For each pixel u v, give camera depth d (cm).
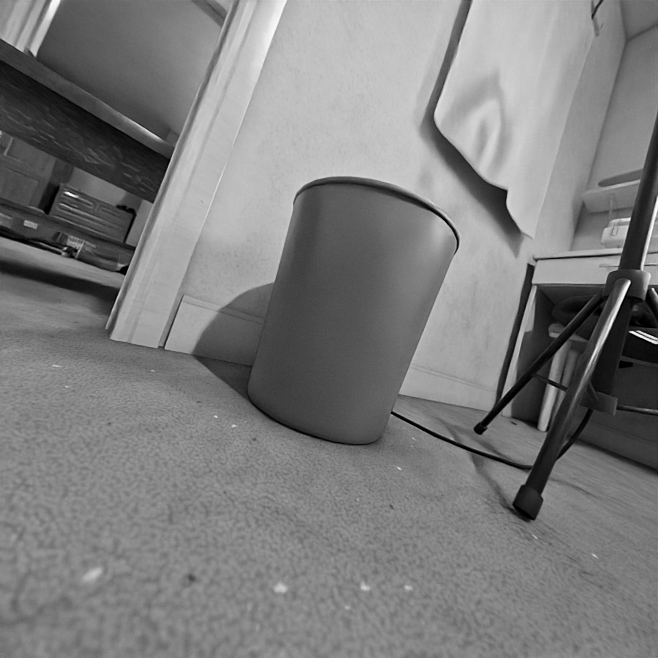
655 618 16.6
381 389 28.1
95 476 13.4
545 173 103.3
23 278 61.8
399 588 12.7
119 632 8.0
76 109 55.5
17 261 89.8
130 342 38.4
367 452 27.4
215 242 44.7
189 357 41.1
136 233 394.7
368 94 58.3
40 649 7.2
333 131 54.6
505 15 73.0
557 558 19.6
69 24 270.7
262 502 15.4
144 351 36.6
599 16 127.1
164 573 10.0
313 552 13.1
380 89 60.0
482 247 93.3
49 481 12.3
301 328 27.3
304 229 29.3
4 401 16.8
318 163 53.6
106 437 16.6
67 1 245.9
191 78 288.7
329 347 26.3
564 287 104.9
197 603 9.4
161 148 63.2
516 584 15.5
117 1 230.3
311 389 26.4
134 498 12.9
